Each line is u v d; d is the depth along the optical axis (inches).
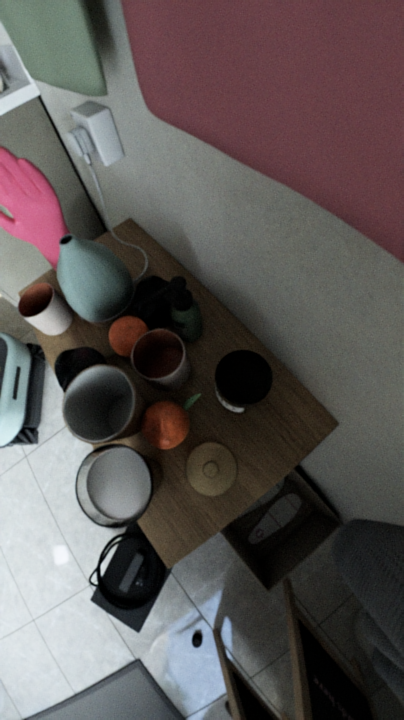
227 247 12.96
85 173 26.86
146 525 13.33
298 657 16.13
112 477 9.81
